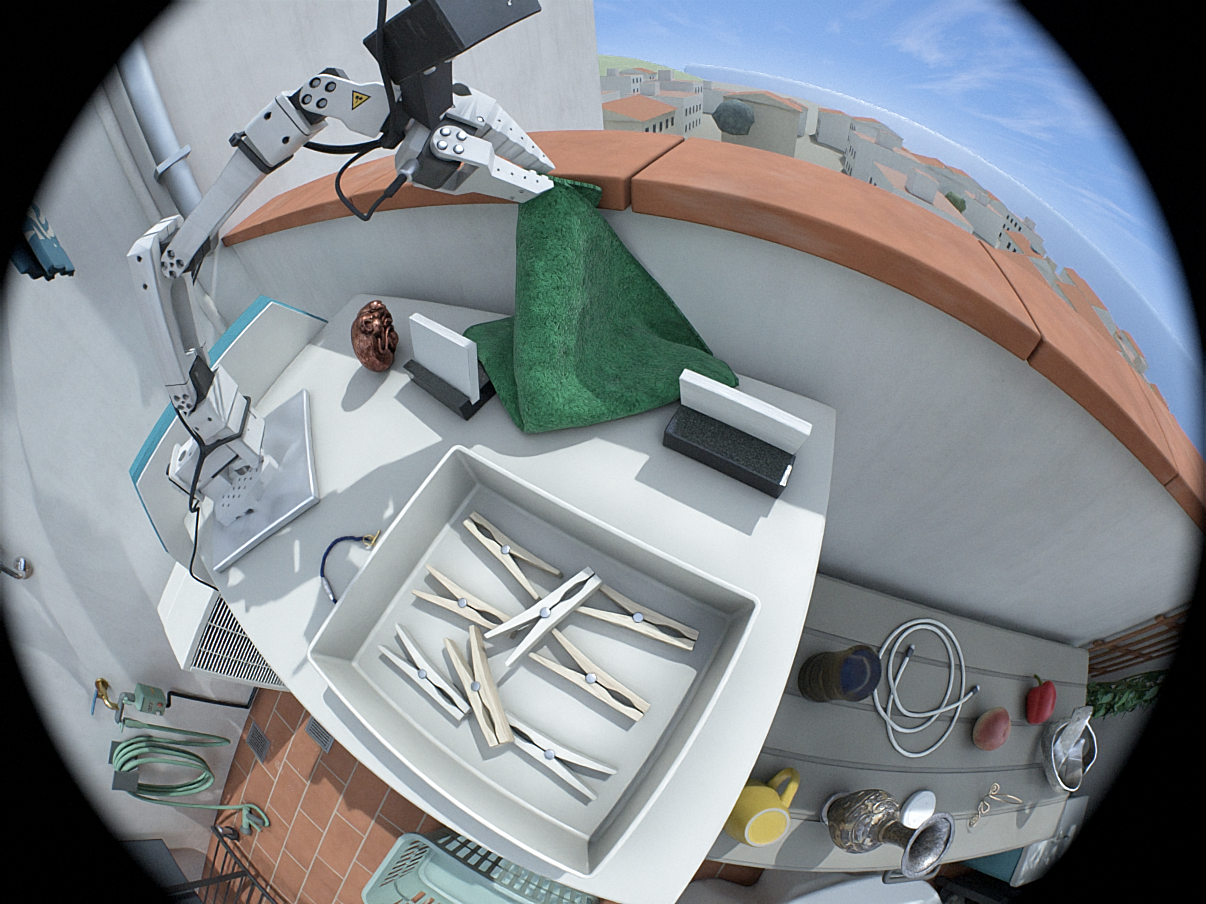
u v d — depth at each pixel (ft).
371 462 0.969
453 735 0.590
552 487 0.893
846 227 0.613
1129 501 0.391
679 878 0.399
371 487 0.925
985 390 0.703
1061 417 0.541
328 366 1.230
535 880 1.944
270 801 2.026
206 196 0.320
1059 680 0.870
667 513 0.838
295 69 1.345
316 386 1.177
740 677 0.634
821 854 0.884
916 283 0.600
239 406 0.780
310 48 1.300
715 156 0.870
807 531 0.782
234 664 1.988
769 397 0.992
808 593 0.708
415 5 0.190
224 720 2.264
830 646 1.520
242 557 0.817
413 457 0.967
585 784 0.521
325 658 0.580
